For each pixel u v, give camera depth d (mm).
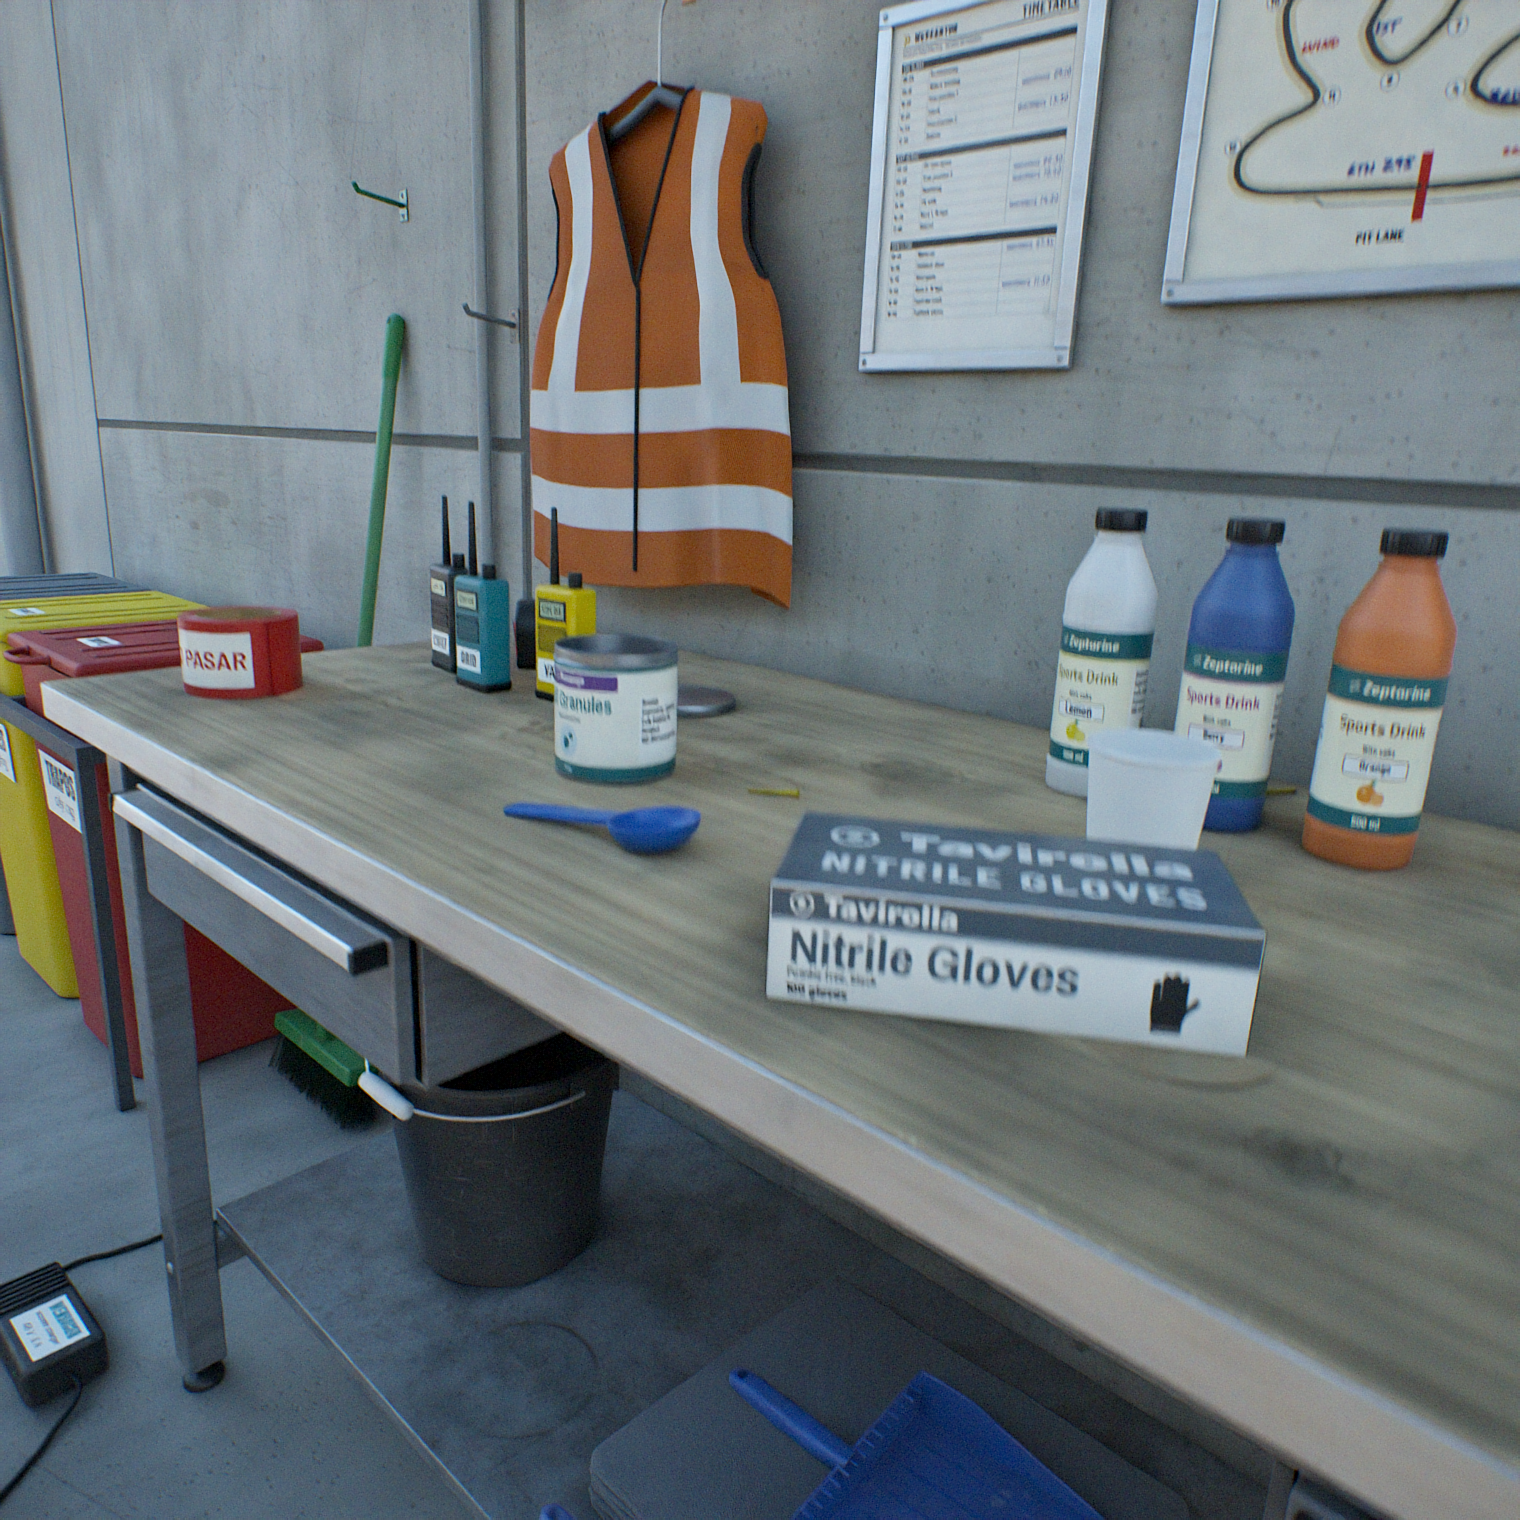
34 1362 1311
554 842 746
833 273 1195
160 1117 1245
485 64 1527
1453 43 795
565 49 1417
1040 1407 1063
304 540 2114
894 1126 449
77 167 2567
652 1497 957
